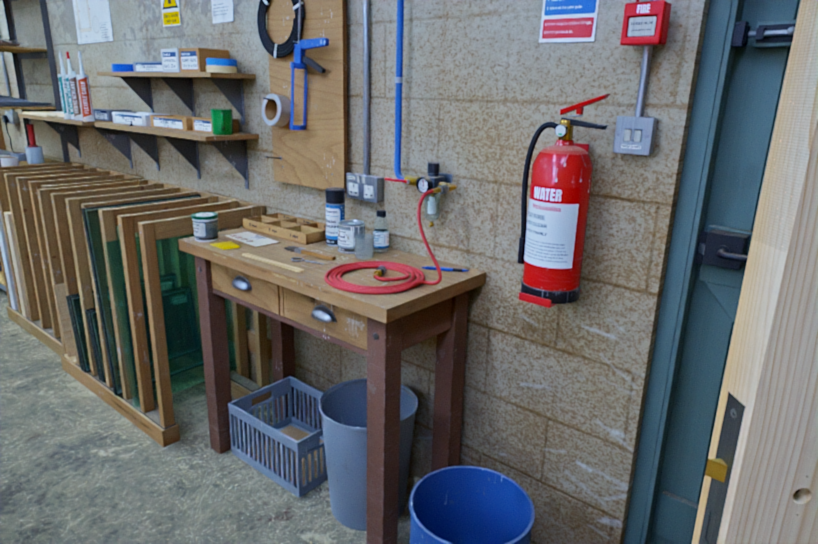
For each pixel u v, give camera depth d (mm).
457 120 1739
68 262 2668
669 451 1642
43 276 3149
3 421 2478
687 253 1427
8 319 3534
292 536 1876
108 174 3292
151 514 1960
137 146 3070
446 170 1803
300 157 2179
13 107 3405
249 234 2149
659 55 1345
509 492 1610
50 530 1883
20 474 2147
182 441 2363
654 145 1392
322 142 2084
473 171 1739
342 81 1958
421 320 1662
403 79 1839
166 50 2398
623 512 1650
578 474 1720
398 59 1766
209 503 2016
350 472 1830
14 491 2058
